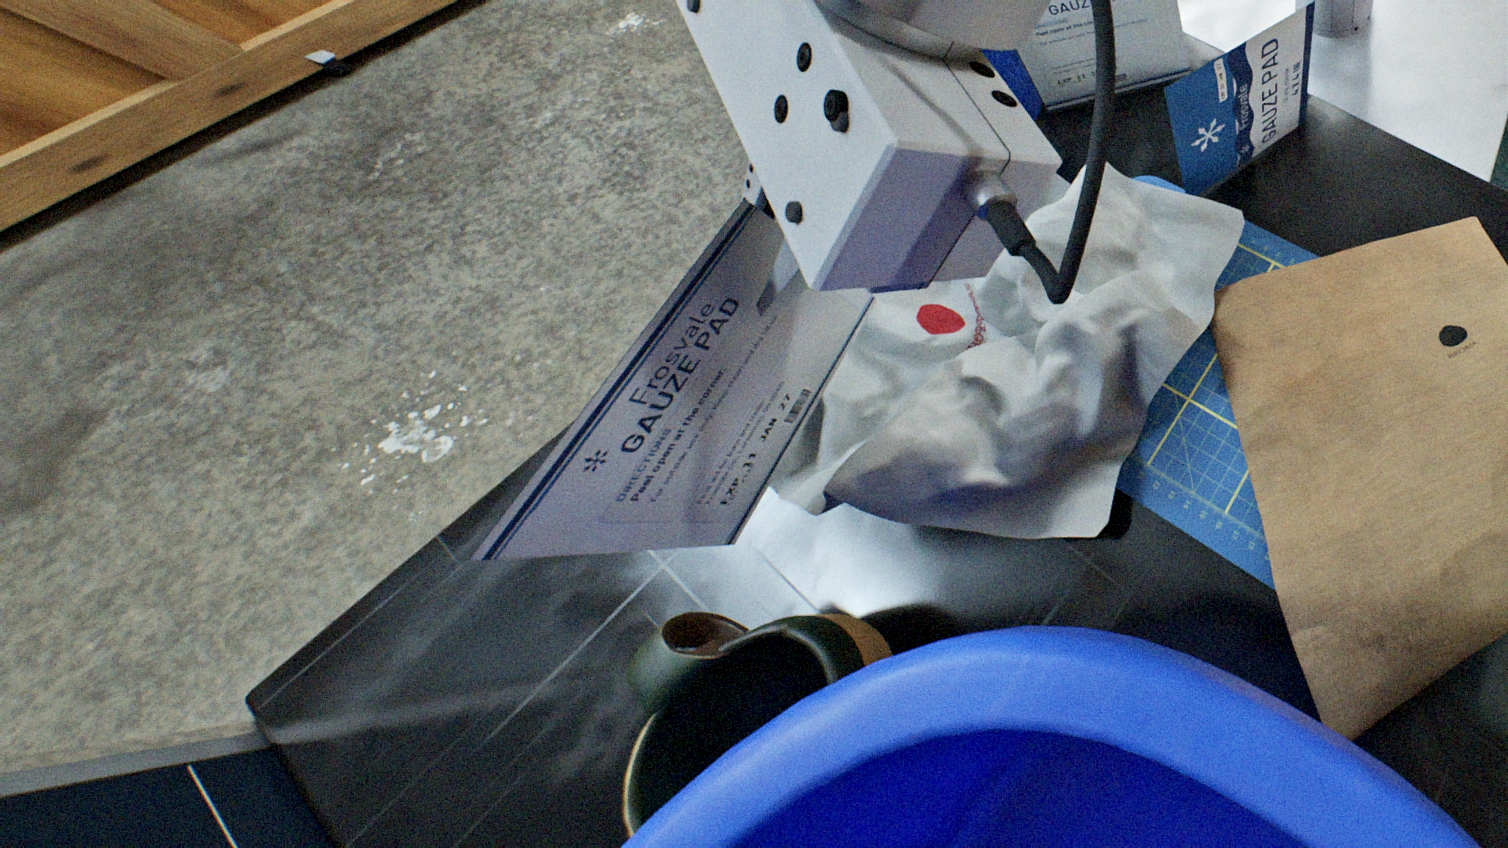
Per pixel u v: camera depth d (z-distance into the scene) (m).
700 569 0.308
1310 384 0.356
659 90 1.558
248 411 1.146
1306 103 0.446
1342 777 0.140
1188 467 0.334
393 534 1.052
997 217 0.163
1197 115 0.358
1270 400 0.347
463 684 0.283
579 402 1.170
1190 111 0.351
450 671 0.285
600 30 1.657
